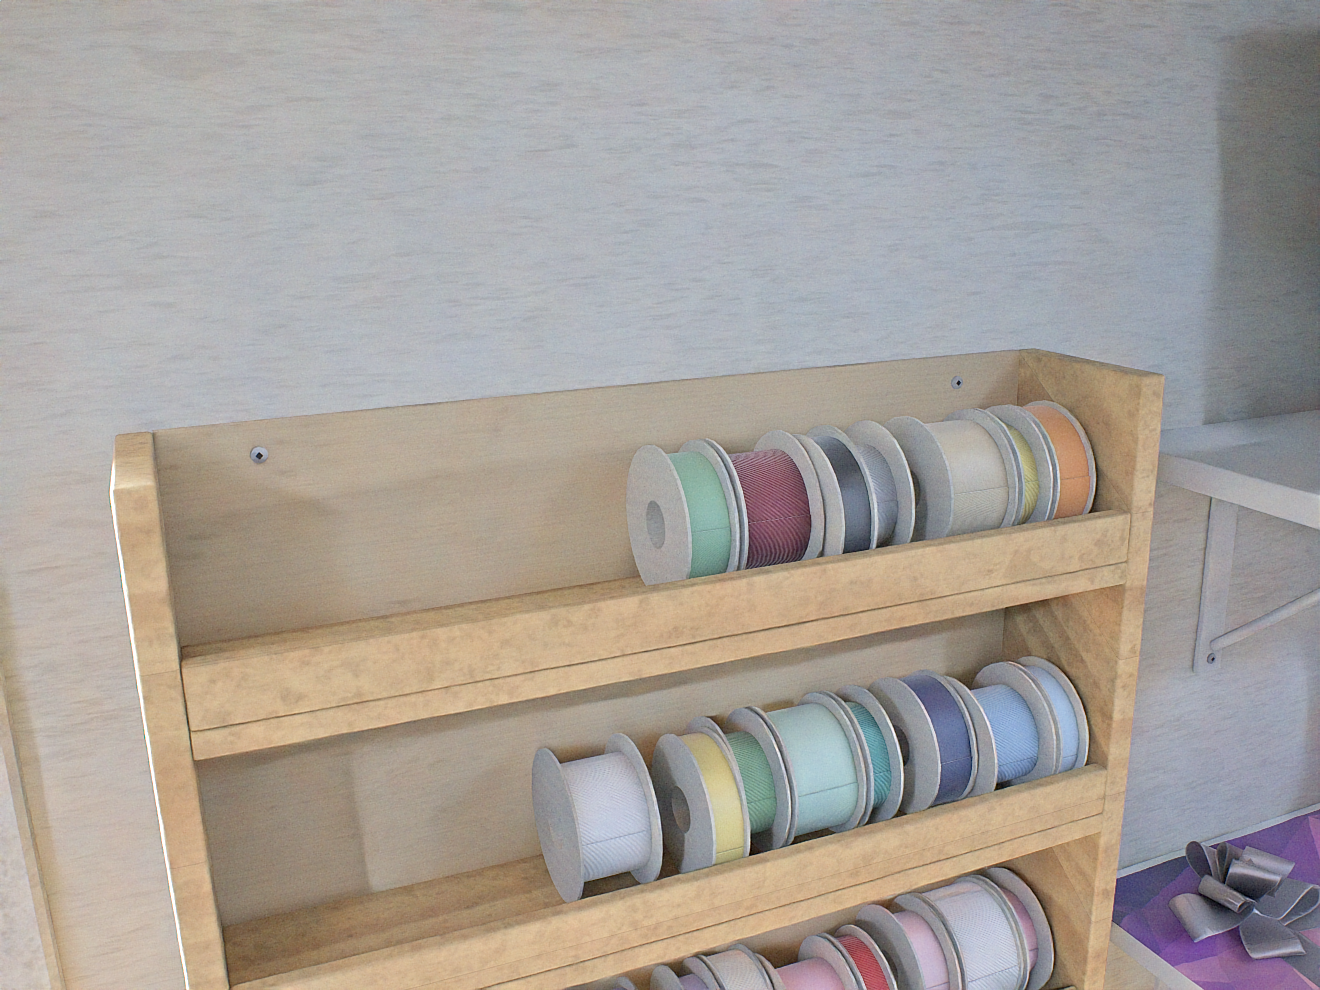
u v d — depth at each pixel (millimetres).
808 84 615
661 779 640
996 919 717
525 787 637
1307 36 741
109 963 577
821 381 651
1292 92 747
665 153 593
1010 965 711
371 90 532
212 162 513
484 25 545
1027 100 669
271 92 516
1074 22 670
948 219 667
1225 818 887
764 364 642
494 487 591
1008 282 693
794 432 651
